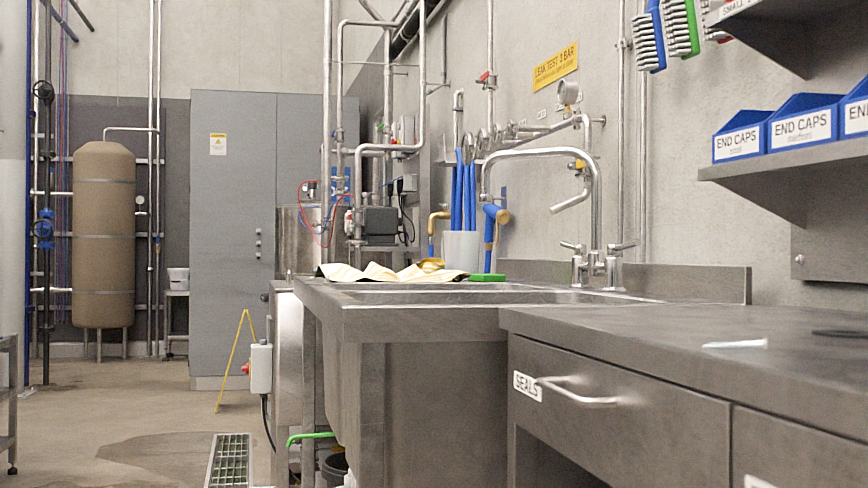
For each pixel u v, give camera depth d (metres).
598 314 1.096
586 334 0.914
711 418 0.673
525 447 1.203
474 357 1.309
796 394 0.563
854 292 1.220
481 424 1.315
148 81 8.002
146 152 7.970
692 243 1.667
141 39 7.988
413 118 3.816
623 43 1.922
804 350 0.701
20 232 5.688
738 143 1.179
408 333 1.248
